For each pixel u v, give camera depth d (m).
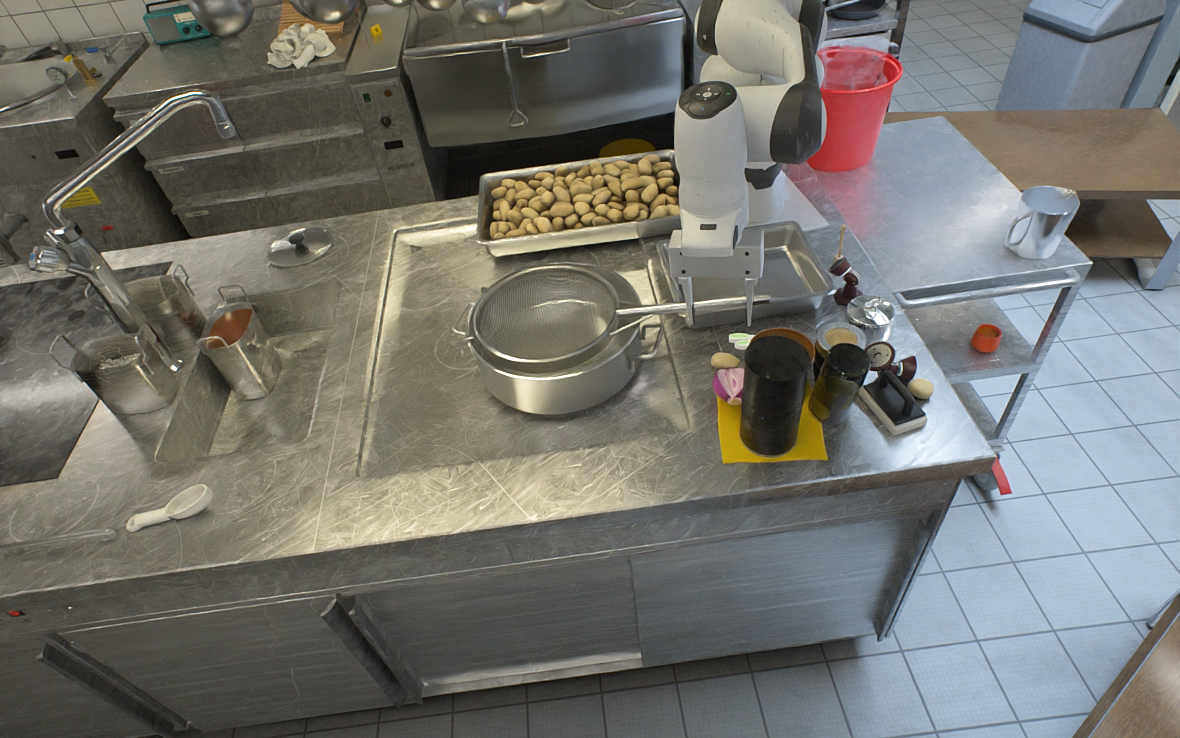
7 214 3.074
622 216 1.702
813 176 1.847
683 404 1.360
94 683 1.512
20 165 2.939
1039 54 3.136
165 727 1.715
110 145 1.292
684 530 1.321
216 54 3.148
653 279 1.623
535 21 2.809
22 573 1.250
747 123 0.891
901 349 1.385
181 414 1.520
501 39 2.737
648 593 1.486
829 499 1.292
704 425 1.309
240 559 1.218
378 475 1.314
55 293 1.864
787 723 1.790
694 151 0.848
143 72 3.090
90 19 3.372
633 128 4.008
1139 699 1.352
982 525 2.108
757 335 1.360
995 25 4.506
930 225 1.792
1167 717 1.328
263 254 1.883
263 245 1.915
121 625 1.383
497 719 1.878
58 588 1.221
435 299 1.685
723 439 1.278
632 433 1.333
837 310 1.483
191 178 3.235
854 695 1.818
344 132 3.144
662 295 1.580
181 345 1.627
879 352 1.299
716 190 0.877
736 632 1.662
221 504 1.307
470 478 1.284
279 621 1.428
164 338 1.605
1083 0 2.939
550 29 2.743
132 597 1.315
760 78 1.485
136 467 1.396
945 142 2.056
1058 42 3.036
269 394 1.717
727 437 1.280
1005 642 1.868
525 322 1.525
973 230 1.758
